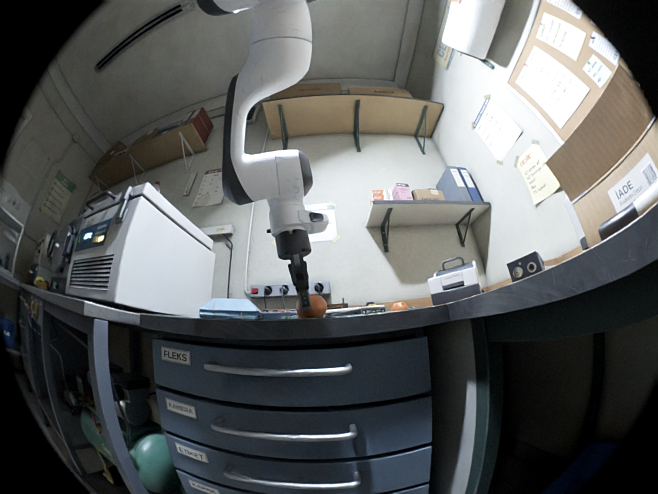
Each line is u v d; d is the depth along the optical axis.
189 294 0.581
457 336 0.319
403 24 0.894
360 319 0.302
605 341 0.200
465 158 0.943
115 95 0.811
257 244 0.940
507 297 0.175
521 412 0.480
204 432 0.231
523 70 0.346
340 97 0.969
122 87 0.790
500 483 0.257
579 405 0.206
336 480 0.209
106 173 0.993
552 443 0.227
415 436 0.243
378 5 0.745
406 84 1.409
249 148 1.192
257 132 1.257
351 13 0.832
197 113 1.053
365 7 0.772
